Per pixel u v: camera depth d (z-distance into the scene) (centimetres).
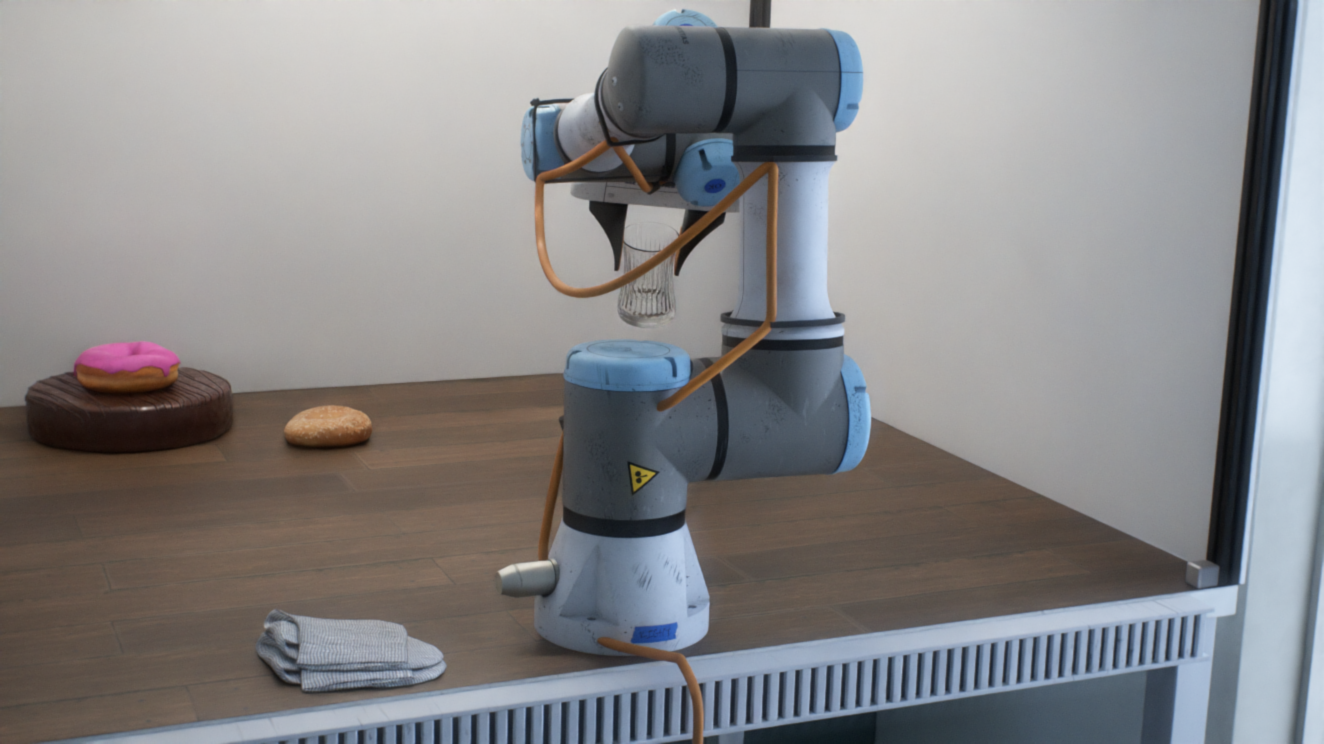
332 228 200.2
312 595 135.1
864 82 194.6
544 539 129.6
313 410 182.3
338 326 202.8
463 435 184.1
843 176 200.1
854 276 199.1
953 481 172.2
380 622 125.4
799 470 129.7
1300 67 174.7
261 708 114.0
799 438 127.4
